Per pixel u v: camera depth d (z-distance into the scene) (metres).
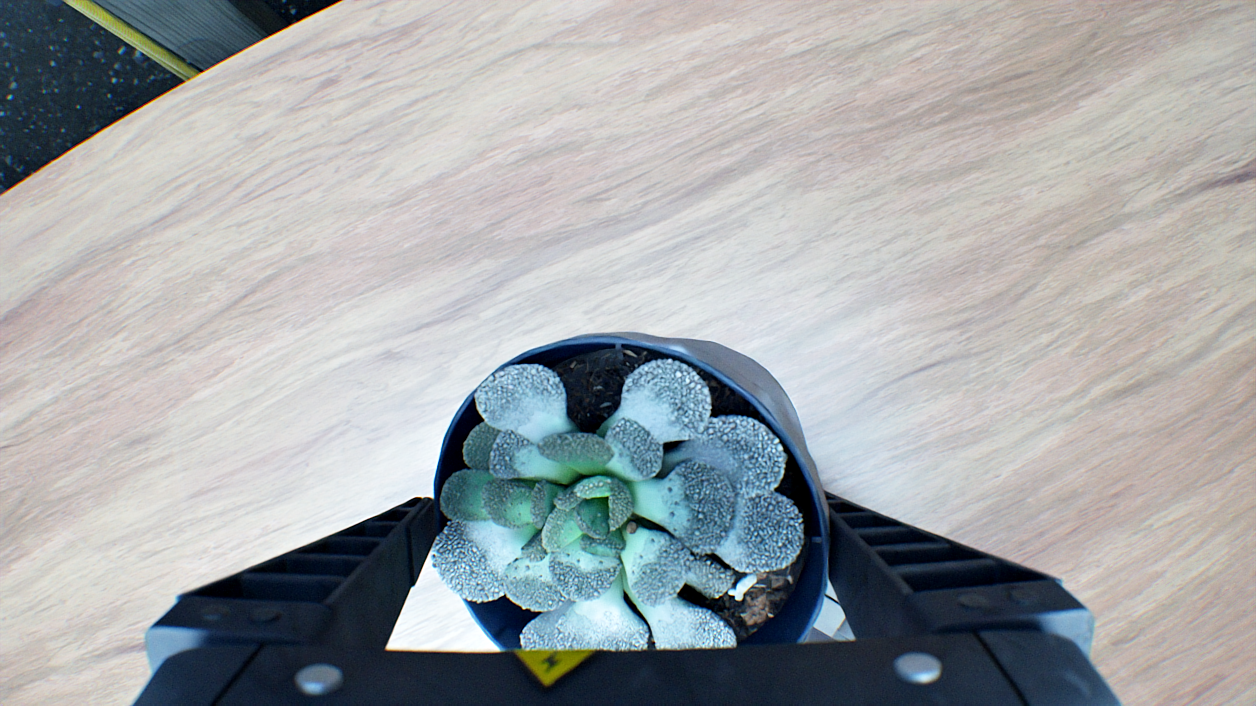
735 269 0.524
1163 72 0.525
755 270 0.524
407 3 0.530
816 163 0.525
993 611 0.124
